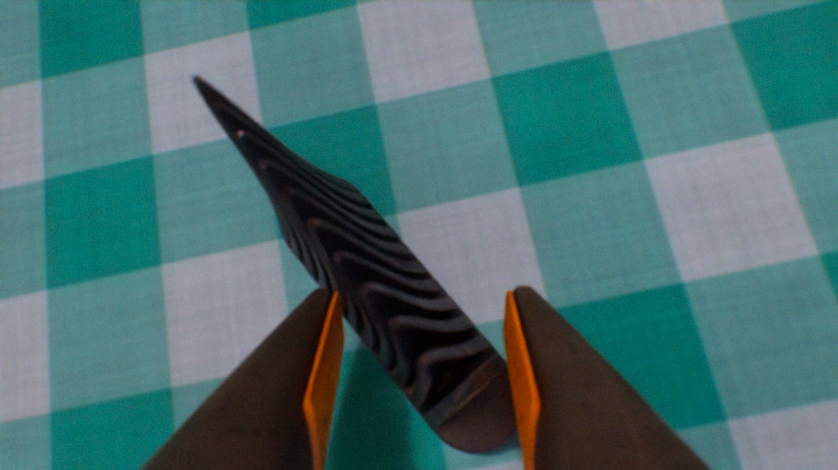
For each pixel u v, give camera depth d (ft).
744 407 0.412
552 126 0.478
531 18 0.504
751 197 0.447
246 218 0.486
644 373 0.424
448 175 0.477
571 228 0.456
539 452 0.274
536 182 0.468
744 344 0.422
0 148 0.528
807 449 0.401
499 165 0.474
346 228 0.287
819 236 0.435
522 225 0.460
